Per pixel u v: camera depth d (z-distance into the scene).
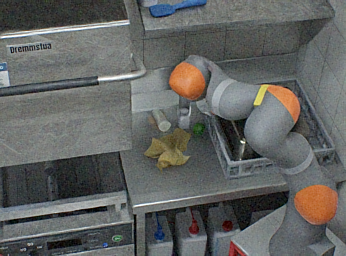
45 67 2.135
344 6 2.755
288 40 3.281
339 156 2.998
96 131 2.371
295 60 3.362
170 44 3.139
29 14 2.112
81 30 2.071
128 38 2.131
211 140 3.078
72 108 2.275
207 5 2.839
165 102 3.238
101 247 2.819
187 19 2.758
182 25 2.726
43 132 2.319
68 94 2.230
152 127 3.129
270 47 3.287
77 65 2.158
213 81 2.317
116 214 2.852
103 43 2.123
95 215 2.853
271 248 2.686
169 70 3.226
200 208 3.666
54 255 2.786
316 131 3.112
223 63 3.271
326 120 3.093
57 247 2.752
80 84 2.121
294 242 2.560
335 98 2.964
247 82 3.368
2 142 2.308
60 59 2.127
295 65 3.385
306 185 2.317
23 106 2.222
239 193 2.857
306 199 2.338
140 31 3.052
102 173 3.034
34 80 2.160
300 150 2.248
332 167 2.958
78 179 3.089
